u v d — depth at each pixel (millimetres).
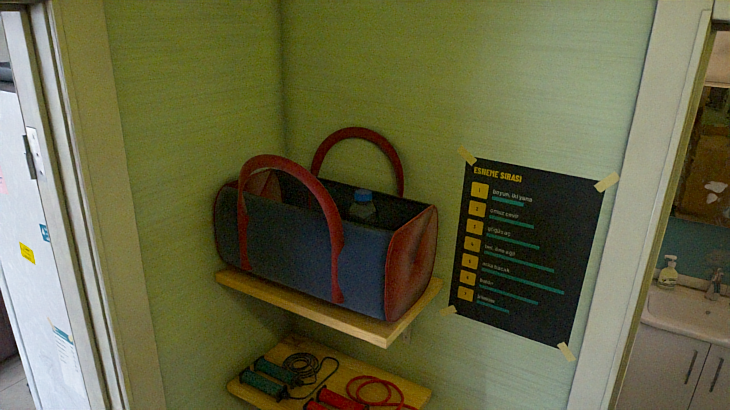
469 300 1038
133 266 866
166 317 972
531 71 836
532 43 821
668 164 757
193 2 870
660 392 2173
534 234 920
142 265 882
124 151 804
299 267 907
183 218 956
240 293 1149
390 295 852
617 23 749
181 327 1012
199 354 1074
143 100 828
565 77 811
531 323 979
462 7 863
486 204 952
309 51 1056
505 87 867
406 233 854
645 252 813
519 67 844
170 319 982
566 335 948
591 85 794
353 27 985
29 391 2736
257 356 1257
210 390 1129
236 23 965
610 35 759
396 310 890
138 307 893
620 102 780
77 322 911
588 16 766
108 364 897
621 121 788
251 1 986
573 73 803
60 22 672
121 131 792
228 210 979
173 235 944
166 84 859
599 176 831
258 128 1083
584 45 782
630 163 788
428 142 977
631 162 787
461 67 897
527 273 951
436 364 1138
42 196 831
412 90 961
